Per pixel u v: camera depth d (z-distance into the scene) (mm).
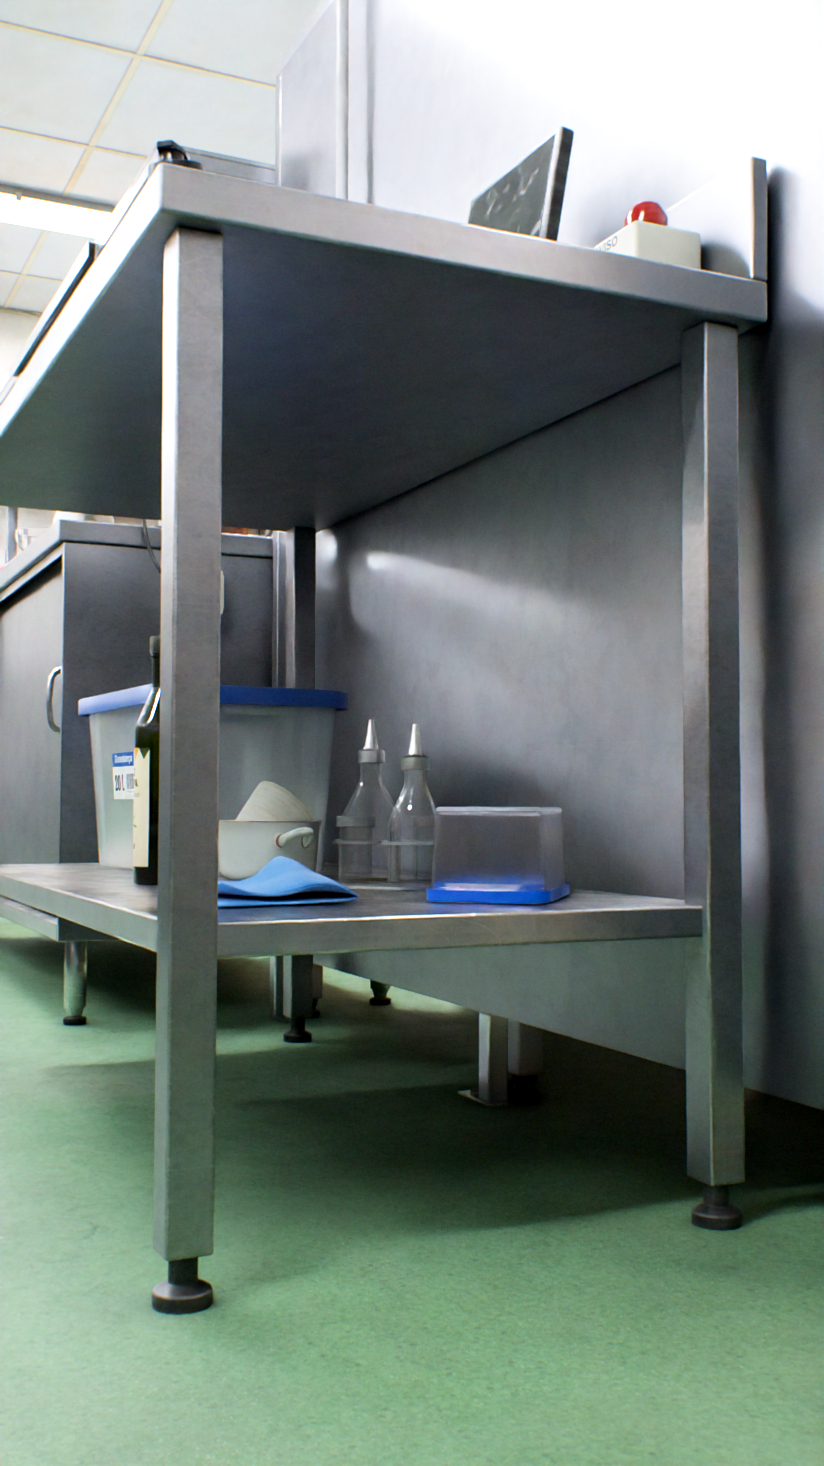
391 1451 872
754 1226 1335
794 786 1327
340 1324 1081
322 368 1515
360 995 2911
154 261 1219
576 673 1680
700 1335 1063
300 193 1166
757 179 1370
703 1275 1196
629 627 1581
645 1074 2076
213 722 1136
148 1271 1202
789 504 1343
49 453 1889
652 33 1570
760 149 1396
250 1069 2104
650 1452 873
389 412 1684
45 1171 1525
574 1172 1525
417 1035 2414
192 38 3984
